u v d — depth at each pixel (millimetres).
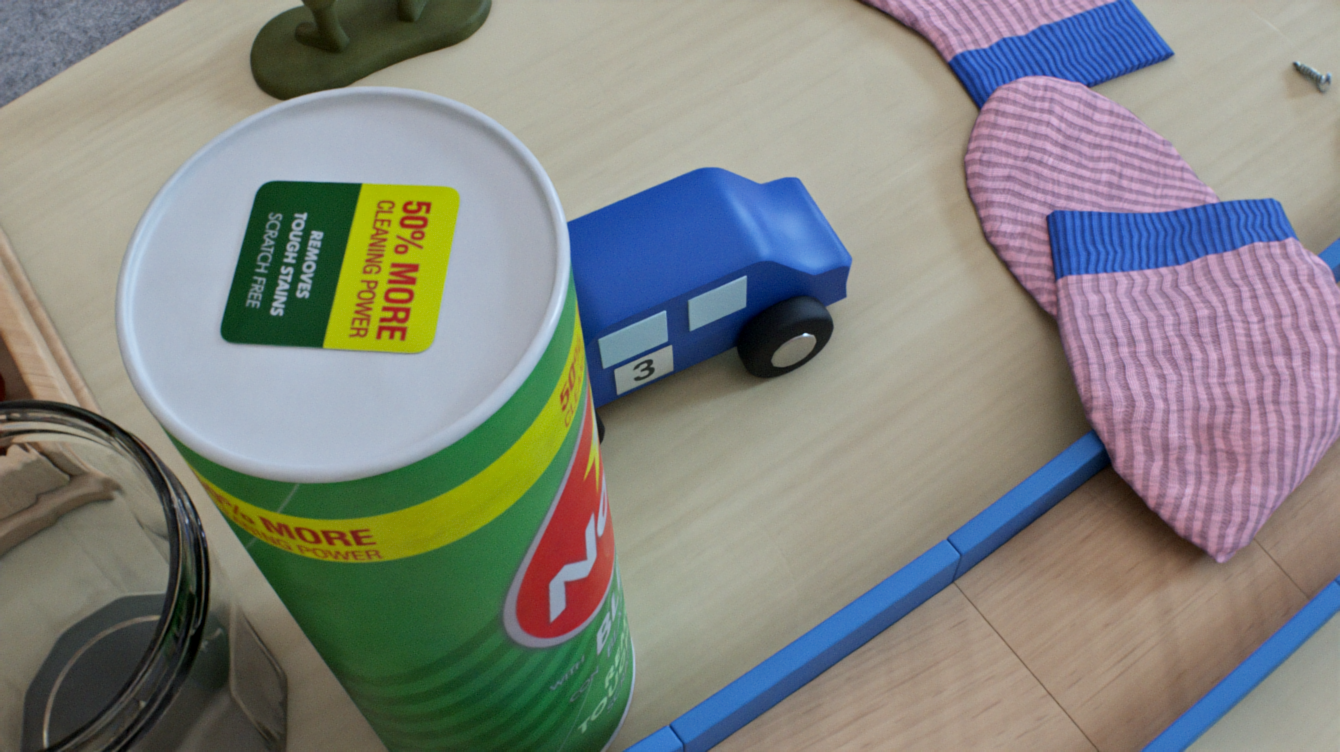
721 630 373
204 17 479
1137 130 438
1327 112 446
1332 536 369
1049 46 455
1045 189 428
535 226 218
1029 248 419
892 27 465
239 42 473
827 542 383
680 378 408
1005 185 429
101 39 1167
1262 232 396
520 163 223
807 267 387
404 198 221
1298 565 365
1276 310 371
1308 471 364
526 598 256
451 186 222
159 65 470
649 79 458
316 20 450
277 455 202
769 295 387
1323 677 360
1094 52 453
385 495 205
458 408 204
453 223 219
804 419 401
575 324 225
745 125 448
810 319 387
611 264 370
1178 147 440
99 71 470
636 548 385
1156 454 361
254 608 380
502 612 254
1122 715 348
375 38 463
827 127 447
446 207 220
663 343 383
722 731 333
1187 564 366
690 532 386
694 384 407
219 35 475
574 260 371
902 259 424
